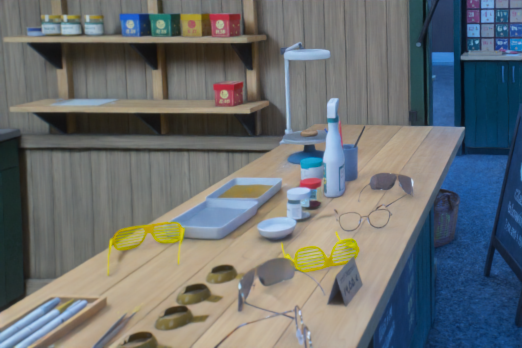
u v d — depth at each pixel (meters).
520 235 3.060
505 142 5.829
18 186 3.159
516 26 6.016
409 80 2.857
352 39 2.882
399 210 1.717
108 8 3.061
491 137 5.846
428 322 2.838
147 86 3.073
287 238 1.541
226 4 2.964
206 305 1.231
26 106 2.919
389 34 2.851
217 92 2.799
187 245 1.523
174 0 3.004
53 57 3.031
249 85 2.946
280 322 1.158
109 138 3.092
